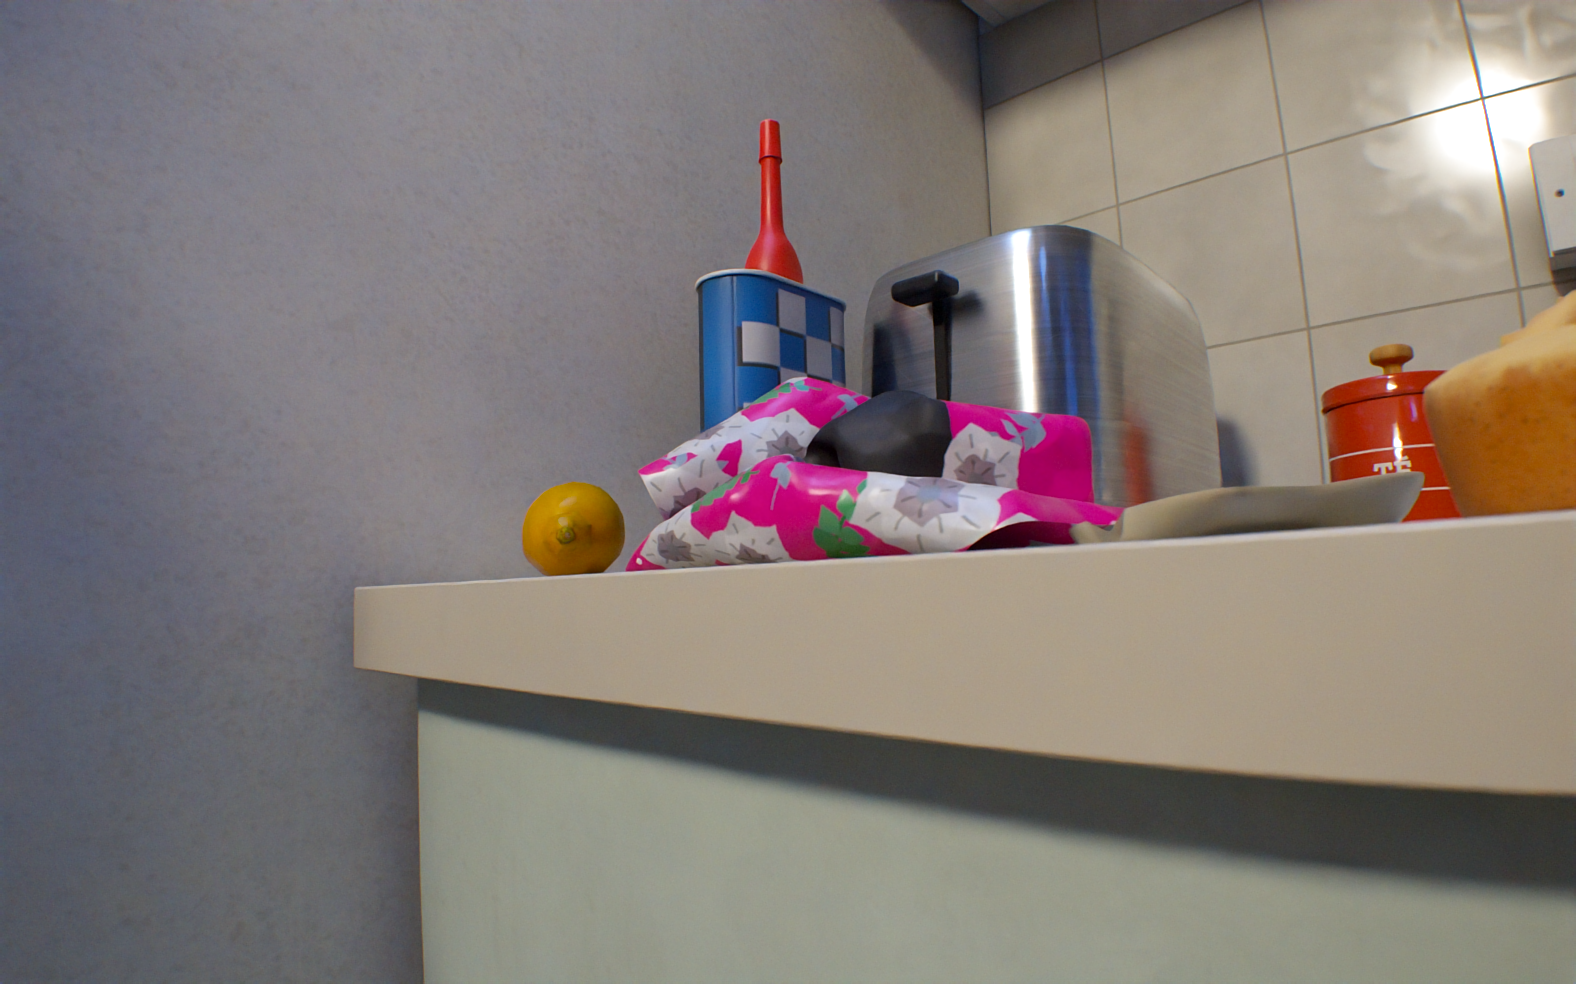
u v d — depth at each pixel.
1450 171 0.600
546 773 0.320
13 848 0.301
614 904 0.286
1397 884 0.135
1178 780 0.163
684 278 0.584
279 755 0.381
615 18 0.560
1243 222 0.710
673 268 0.578
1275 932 0.148
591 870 0.296
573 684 0.265
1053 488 0.324
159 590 0.353
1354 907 0.139
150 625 0.349
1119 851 0.170
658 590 0.238
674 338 0.573
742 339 0.460
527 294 0.497
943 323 0.483
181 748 0.352
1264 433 0.692
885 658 0.182
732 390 0.457
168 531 0.357
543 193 0.510
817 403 0.369
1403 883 0.134
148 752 0.343
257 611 0.381
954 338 0.482
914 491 0.267
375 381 0.430
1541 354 0.125
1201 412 0.561
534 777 0.326
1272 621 0.131
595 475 0.519
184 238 0.369
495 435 0.475
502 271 0.487
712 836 0.254
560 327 0.511
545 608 0.279
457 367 0.462
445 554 0.449
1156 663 0.143
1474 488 0.142
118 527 0.343
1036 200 0.850
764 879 0.238
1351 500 0.253
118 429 0.346
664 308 0.569
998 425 0.320
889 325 0.516
